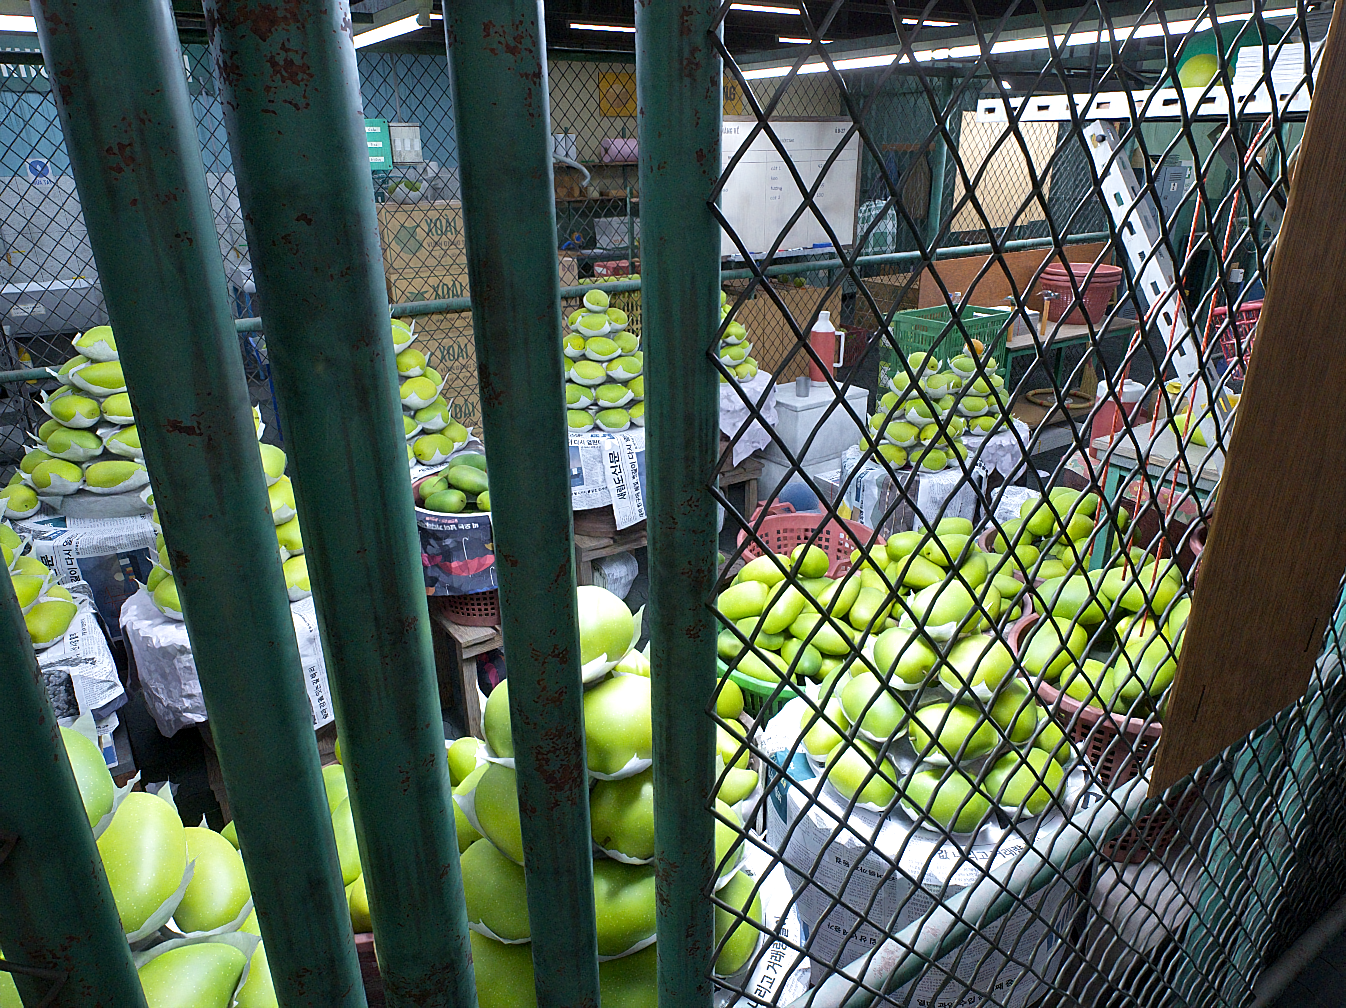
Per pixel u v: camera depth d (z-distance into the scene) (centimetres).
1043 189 563.5
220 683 38.2
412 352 303.8
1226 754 107.1
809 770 144.2
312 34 37.2
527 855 52.8
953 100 50.1
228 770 40.2
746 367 398.4
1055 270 541.9
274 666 38.9
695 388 46.9
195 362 33.4
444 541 254.8
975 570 223.0
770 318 472.6
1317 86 69.6
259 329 332.0
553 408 42.6
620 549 347.9
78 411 245.6
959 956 84.3
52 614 203.9
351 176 39.9
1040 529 252.7
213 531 35.7
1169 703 91.0
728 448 48.9
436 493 262.0
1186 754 96.8
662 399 47.2
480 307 40.5
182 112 31.5
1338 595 150.0
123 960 40.2
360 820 52.4
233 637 37.5
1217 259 70.7
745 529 51.1
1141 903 106.2
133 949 79.0
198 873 86.2
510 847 97.9
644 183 43.8
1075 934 156.8
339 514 44.3
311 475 43.8
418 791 51.7
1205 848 183.8
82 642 206.1
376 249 42.2
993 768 134.1
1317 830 188.1
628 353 330.5
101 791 75.4
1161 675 159.0
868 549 57.9
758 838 122.6
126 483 247.3
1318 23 181.6
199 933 81.8
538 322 40.6
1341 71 70.2
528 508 43.6
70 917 37.3
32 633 199.5
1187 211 981.9
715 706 56.0
